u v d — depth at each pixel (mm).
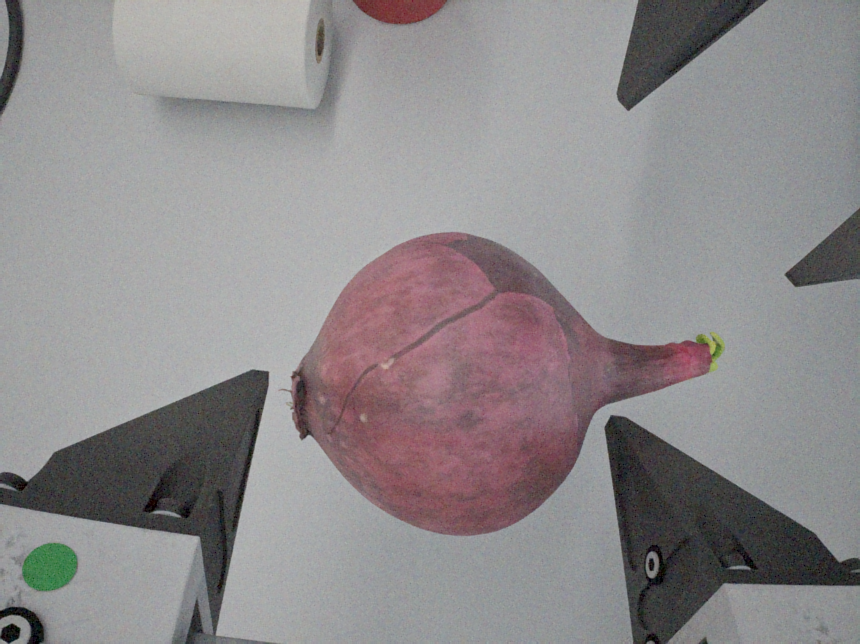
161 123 304
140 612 87
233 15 249
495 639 287
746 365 299
